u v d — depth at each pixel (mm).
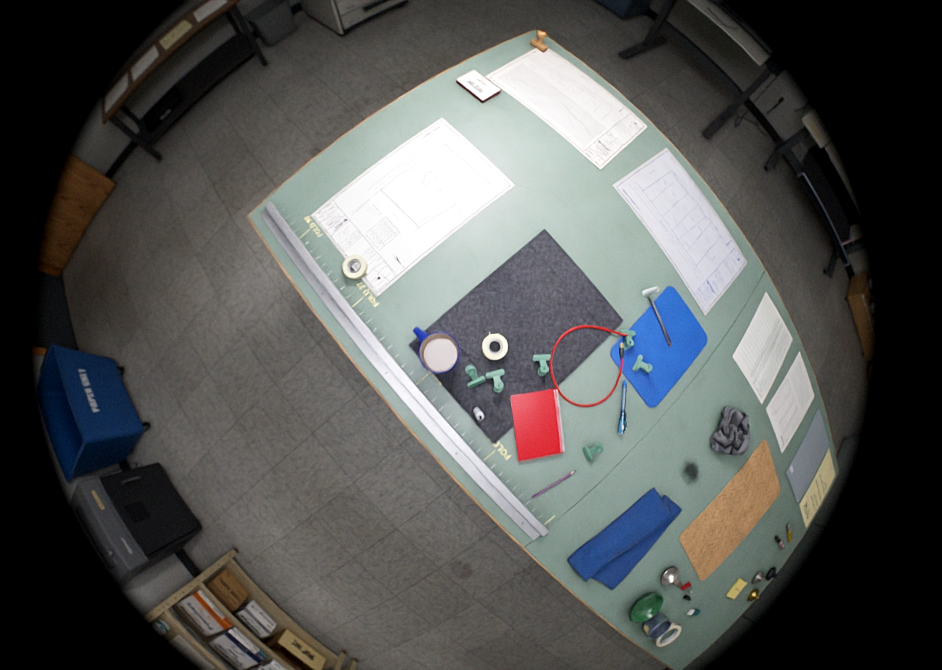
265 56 1961
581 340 865
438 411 839
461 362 857
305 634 1470
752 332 877
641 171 920
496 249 889
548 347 863
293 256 880
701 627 768
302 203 898
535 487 833
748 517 814
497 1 2030
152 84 1561
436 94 936
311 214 895
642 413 853
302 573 1628
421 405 829
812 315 1813
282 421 1717
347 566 1641
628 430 848
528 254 885
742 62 1660
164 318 1760
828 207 1480
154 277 1785
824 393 1753
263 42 1959
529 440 835
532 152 919
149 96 1629
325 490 1685
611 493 832
